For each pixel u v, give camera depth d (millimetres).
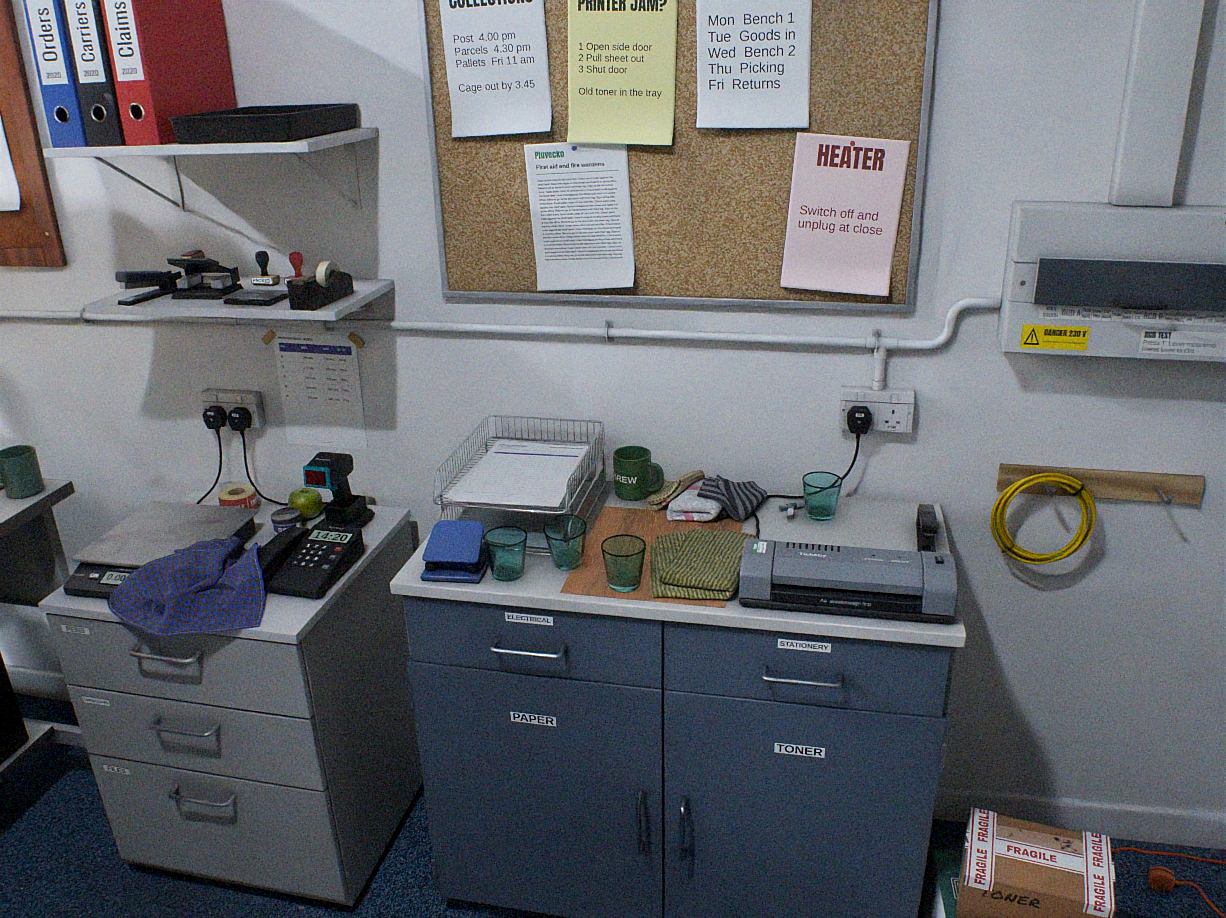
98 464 2519
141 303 2003
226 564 1999
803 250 1920
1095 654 2133
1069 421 1950
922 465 2051
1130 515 1997
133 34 1741
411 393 2241
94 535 2618
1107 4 1656
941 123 1789
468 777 1960
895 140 1805
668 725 1804
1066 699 2191
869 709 1703
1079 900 1671
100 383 2418
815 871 1867
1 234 2298
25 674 2875
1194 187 1737
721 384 2076
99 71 1783
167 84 1822
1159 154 1685
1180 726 2157
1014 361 1928
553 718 1854
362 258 2138
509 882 2054
